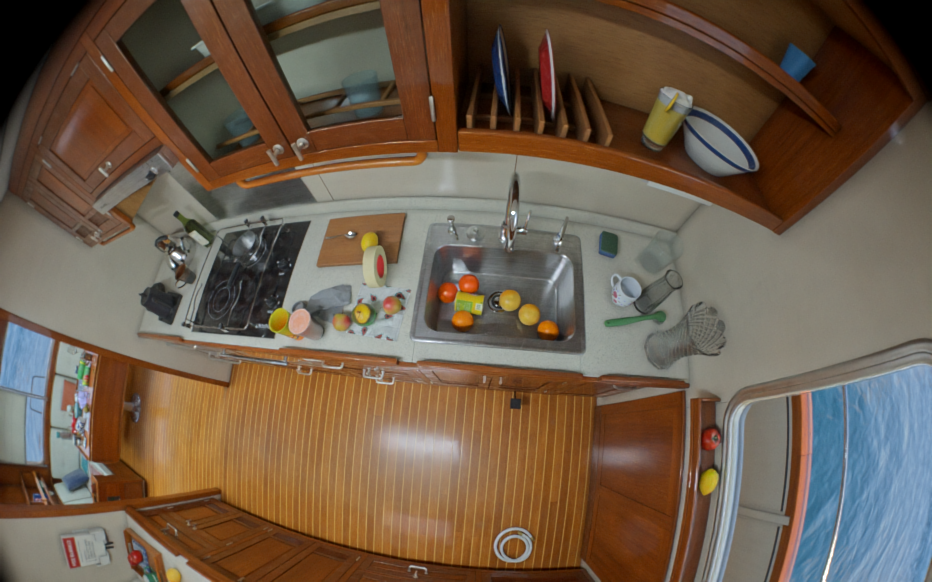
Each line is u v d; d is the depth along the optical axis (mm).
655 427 1043
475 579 1301
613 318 914
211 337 906
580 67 428
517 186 609
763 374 526
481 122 462
